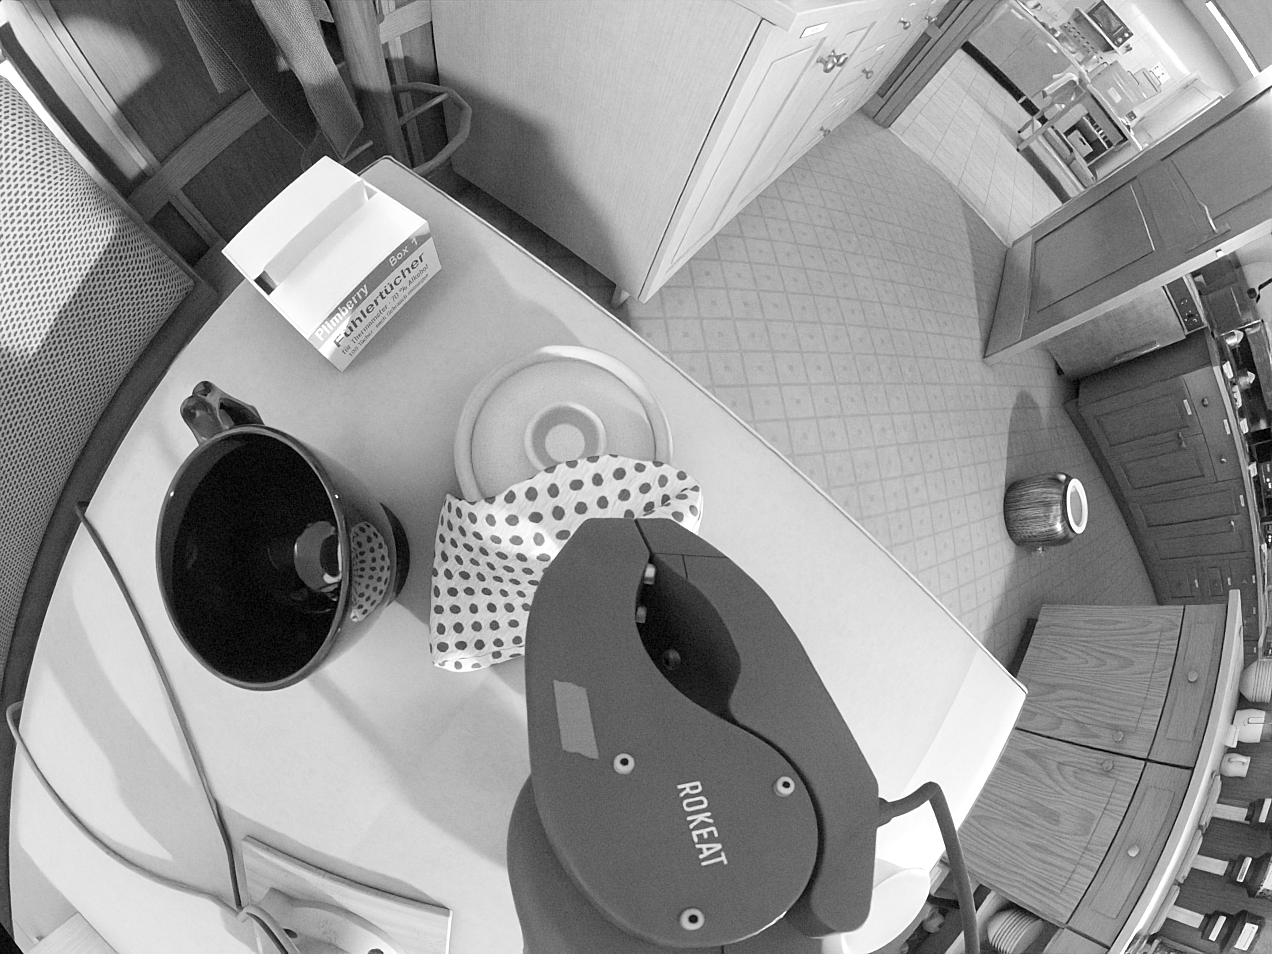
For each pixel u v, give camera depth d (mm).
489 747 216
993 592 1263
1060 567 1403
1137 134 2067
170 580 103
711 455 281
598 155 684
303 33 225
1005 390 1468
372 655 211
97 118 162
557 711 71
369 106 395
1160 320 1000
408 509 232
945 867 922
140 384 413
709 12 361
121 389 378
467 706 219
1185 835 298
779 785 62
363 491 156
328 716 195
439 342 254
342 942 132
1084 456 1599
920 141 1748
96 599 150
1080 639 972
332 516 196
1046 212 2108
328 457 142
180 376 201
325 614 179
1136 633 781
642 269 904
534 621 90
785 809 60
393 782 196
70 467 299
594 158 696
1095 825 530
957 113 2055
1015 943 478
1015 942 481
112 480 171
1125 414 1285
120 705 141
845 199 1430
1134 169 883
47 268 161
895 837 260
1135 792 501
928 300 1430
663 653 123
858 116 1630
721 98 468
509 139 761
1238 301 702
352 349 231
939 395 1343
